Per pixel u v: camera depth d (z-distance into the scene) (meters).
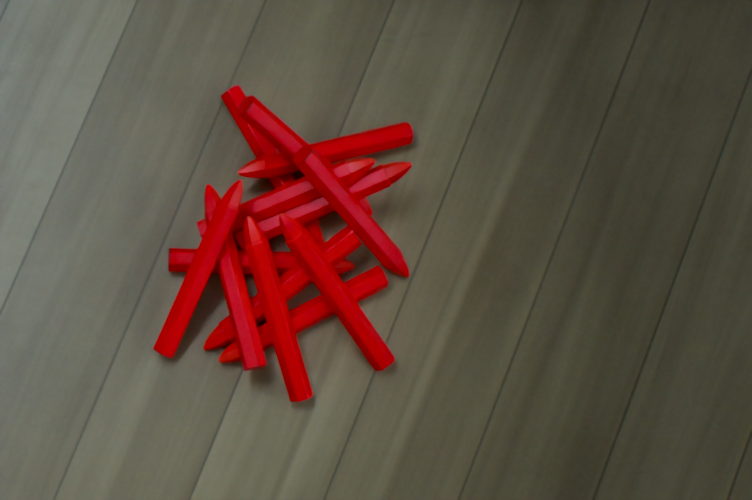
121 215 1.081
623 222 1.083
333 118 1.094
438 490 1.053
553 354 1.068
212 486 1.052
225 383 1.063
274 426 1.059
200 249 1.041
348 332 1.053
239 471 1.054
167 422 1.059
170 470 1.054
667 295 1.076
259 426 1.059
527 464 1.056
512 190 1.087
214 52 1.101
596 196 1.086
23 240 1.078
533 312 1.073
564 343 1.070
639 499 1.053
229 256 1.046
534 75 1.100
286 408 1.061
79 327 1.069
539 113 1.096
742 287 1.077
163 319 1.070
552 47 1.103
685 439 1.060
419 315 1.072
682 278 1.077
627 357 1.068
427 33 1.104
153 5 1.106
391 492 1.052
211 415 1.060
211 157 1.089
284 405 1.061
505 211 1.084
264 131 1.038
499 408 1.062
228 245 1.048
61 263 1.076
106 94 1.095
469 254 1.079
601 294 1.075
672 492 1.054
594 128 1.094
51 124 1.091
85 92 1.095
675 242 1.082
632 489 1.054
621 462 1.057
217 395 1.062
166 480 1.053
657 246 1.081
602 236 1.082
